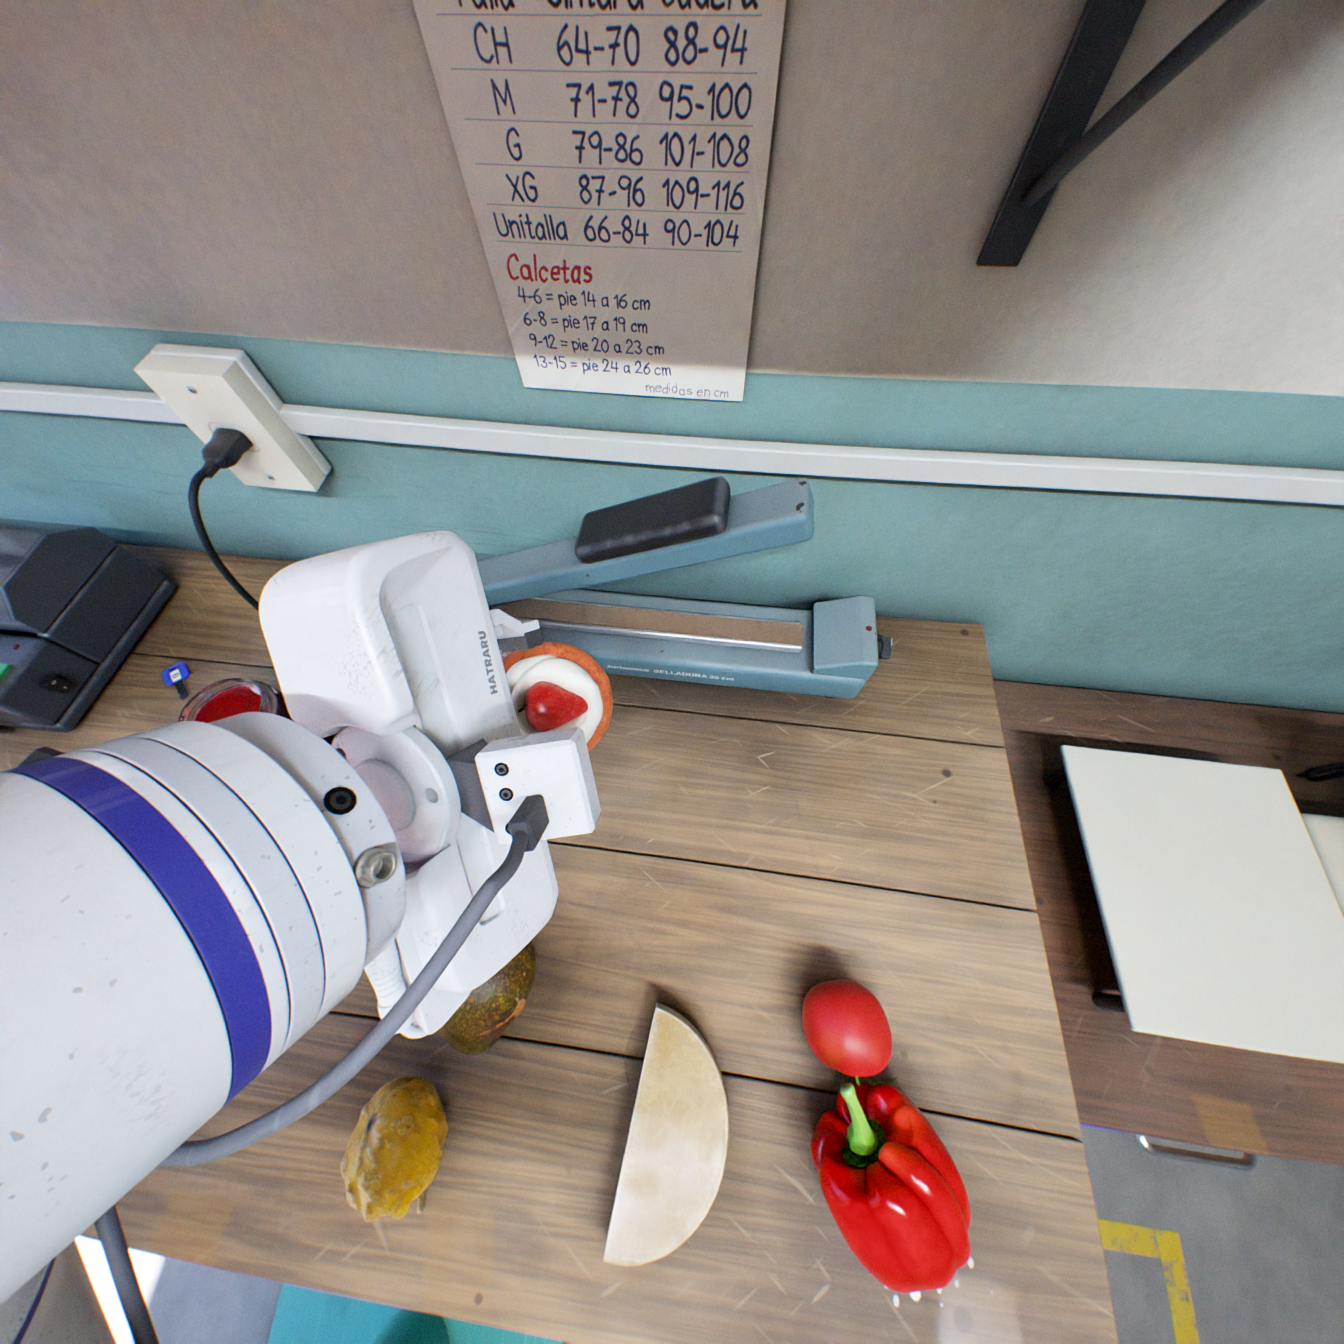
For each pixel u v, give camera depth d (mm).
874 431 408
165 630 610
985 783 507
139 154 316
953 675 563
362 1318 959
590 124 276
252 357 424
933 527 486
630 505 410
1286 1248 986
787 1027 420
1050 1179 378
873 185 285
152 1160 115
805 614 541
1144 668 643
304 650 190
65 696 536
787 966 439
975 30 237
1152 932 496
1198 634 576
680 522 375
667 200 298
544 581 457
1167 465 399
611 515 415
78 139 312
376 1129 342
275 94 285
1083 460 403
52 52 277
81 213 348
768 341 359
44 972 97
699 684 563
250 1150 394
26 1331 124
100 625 559
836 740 530
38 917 100
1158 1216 1012
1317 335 322
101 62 280
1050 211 287
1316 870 518
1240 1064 503
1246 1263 978
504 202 309
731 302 338
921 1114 356
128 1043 103
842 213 297
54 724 534
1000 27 235
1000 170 275
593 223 312
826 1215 371
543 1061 413
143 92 290
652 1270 360
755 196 292
